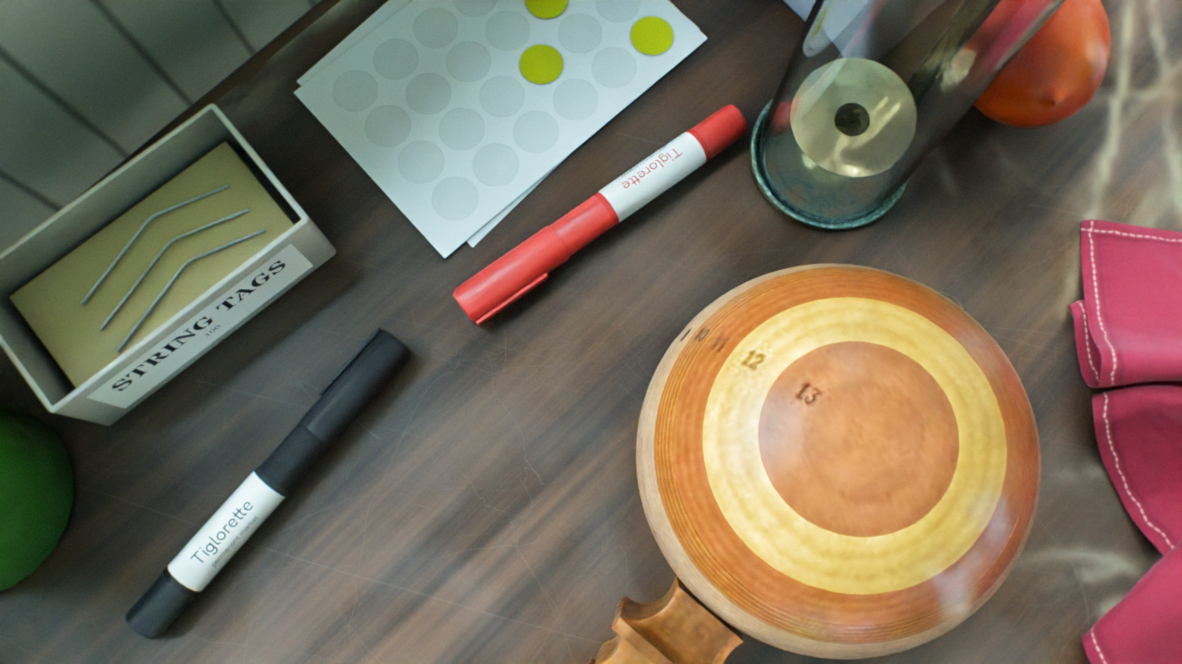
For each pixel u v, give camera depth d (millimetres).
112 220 354
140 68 427
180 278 345
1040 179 383
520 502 350
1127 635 331
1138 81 394
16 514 312
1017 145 386
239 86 387
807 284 265
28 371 320
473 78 388
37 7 362
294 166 379
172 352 340
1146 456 353
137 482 350
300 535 346
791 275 275
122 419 355
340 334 364
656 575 345
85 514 347
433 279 369
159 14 411
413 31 392
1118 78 394
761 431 241
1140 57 396
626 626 269
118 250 347
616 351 364
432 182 377
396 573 343
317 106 384
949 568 238
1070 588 346
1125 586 346
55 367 345
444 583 343
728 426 247
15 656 335
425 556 345
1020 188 382
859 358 240
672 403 266
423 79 387
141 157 337
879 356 241
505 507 349
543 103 386
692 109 388
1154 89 393
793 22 398
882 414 234
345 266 370
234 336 363
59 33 379
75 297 343
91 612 339
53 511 333
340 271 369
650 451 273
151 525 346
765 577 245
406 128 382
